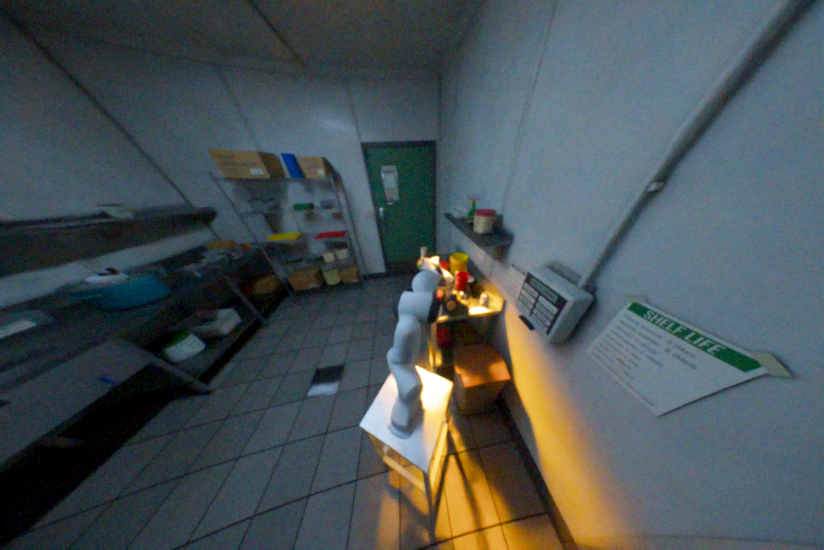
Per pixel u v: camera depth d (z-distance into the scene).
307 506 1.190
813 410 0.394
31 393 1.133
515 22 0.955
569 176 0.724
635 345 0.586
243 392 1.783
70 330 1.369
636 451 0.646
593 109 0.635
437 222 3.036
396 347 0.674
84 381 1.247
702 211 0.451
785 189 0.381
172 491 1.323
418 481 1.142
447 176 2.279
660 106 0.501
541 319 0.798
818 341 0.377
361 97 2.104
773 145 0.388
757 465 0.455
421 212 2.904
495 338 1.503
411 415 0.871
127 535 1.222
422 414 0.932
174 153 2.171
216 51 1.823
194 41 1.737
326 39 1.581
